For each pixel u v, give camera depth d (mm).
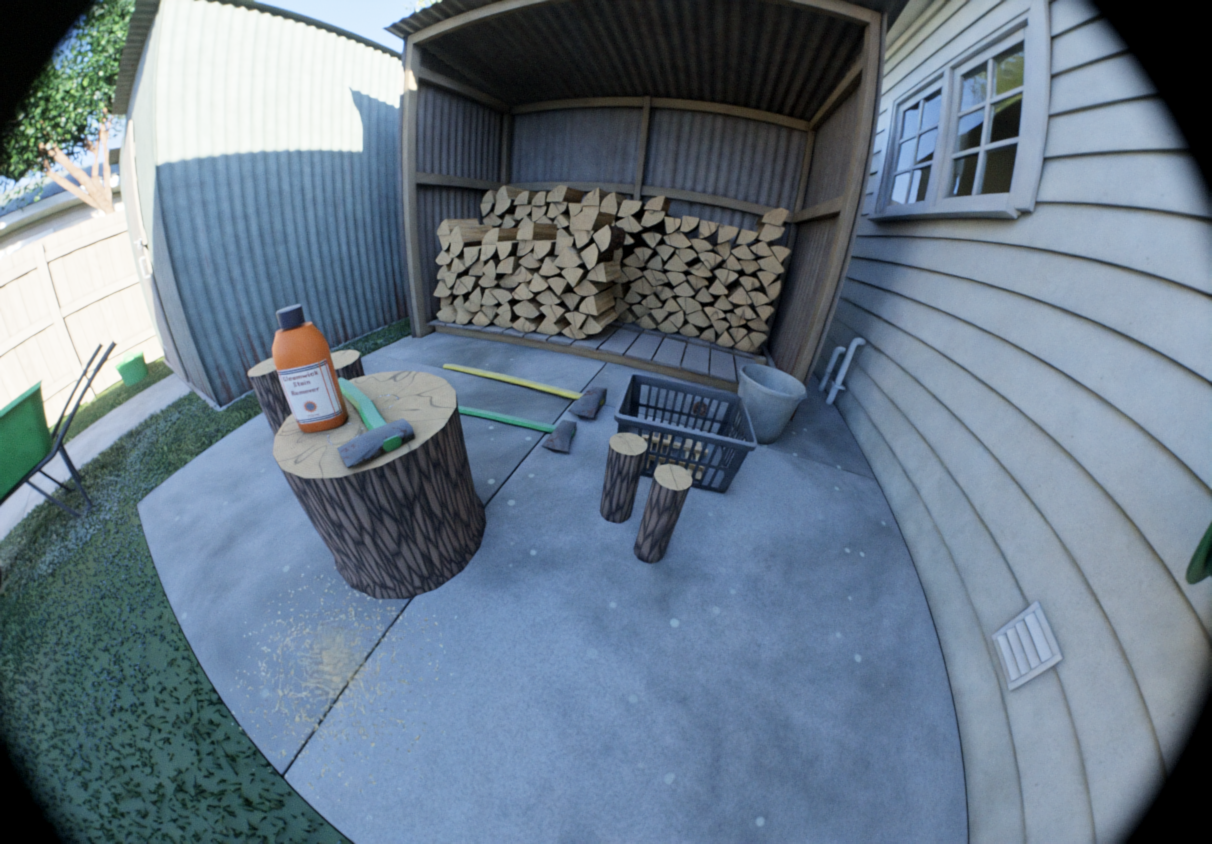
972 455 621
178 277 734
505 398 1387
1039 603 277
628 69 1270
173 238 630
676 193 1892
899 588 699
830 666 547
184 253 716
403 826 273
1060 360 308
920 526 798
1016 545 395
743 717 480
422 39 852
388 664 507
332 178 1310
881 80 520
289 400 464
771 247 1582
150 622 337
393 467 489
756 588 731
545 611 661
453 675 519
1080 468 249
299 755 308
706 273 1806
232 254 965
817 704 481
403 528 553
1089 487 219
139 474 673
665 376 1717
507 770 392
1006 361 501
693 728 470
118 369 1158
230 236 911
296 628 506
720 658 587
